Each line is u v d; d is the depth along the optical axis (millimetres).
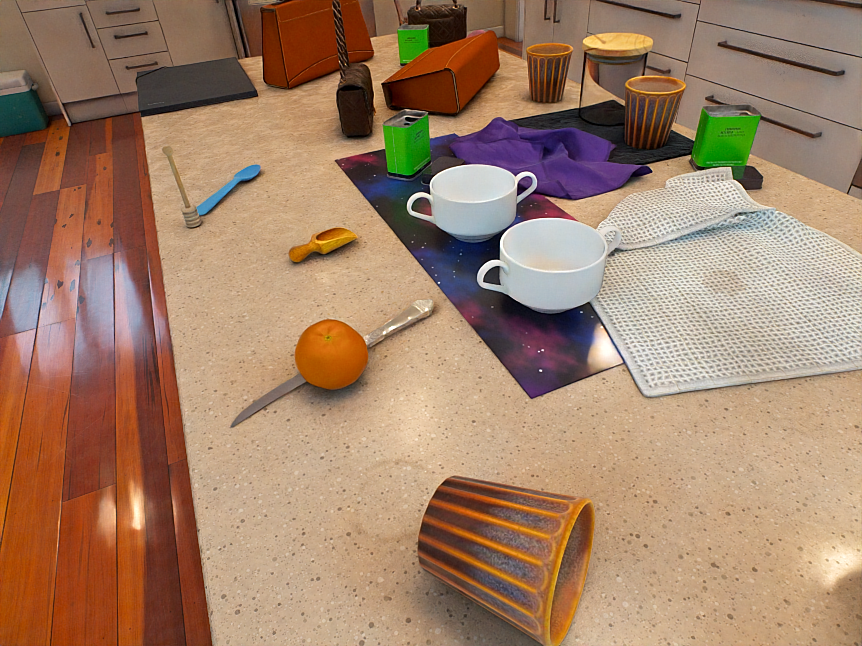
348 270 675
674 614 351
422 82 1049
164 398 1813
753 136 786
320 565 389
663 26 2838
